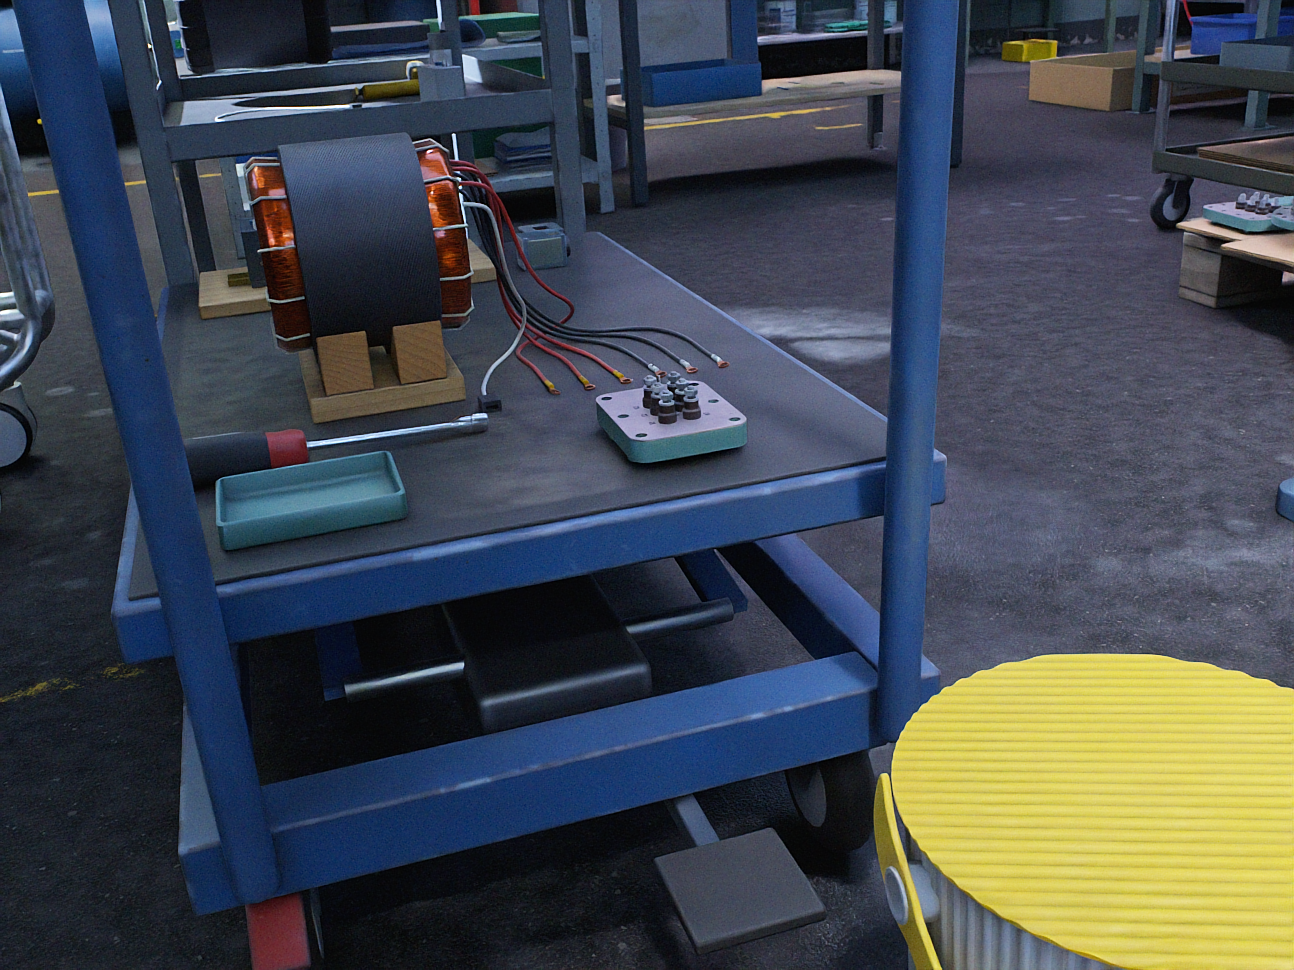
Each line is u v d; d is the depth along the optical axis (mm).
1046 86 4987
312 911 847
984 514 1534
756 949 896
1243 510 1498
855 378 2036
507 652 874
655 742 811
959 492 1599
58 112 542
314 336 919
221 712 681
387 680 859
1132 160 3691
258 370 1075
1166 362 2010
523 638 890
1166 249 2687
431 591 736
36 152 5646
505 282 1044
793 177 3795
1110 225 2930
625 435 814
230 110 1878
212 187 4356
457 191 922
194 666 665
